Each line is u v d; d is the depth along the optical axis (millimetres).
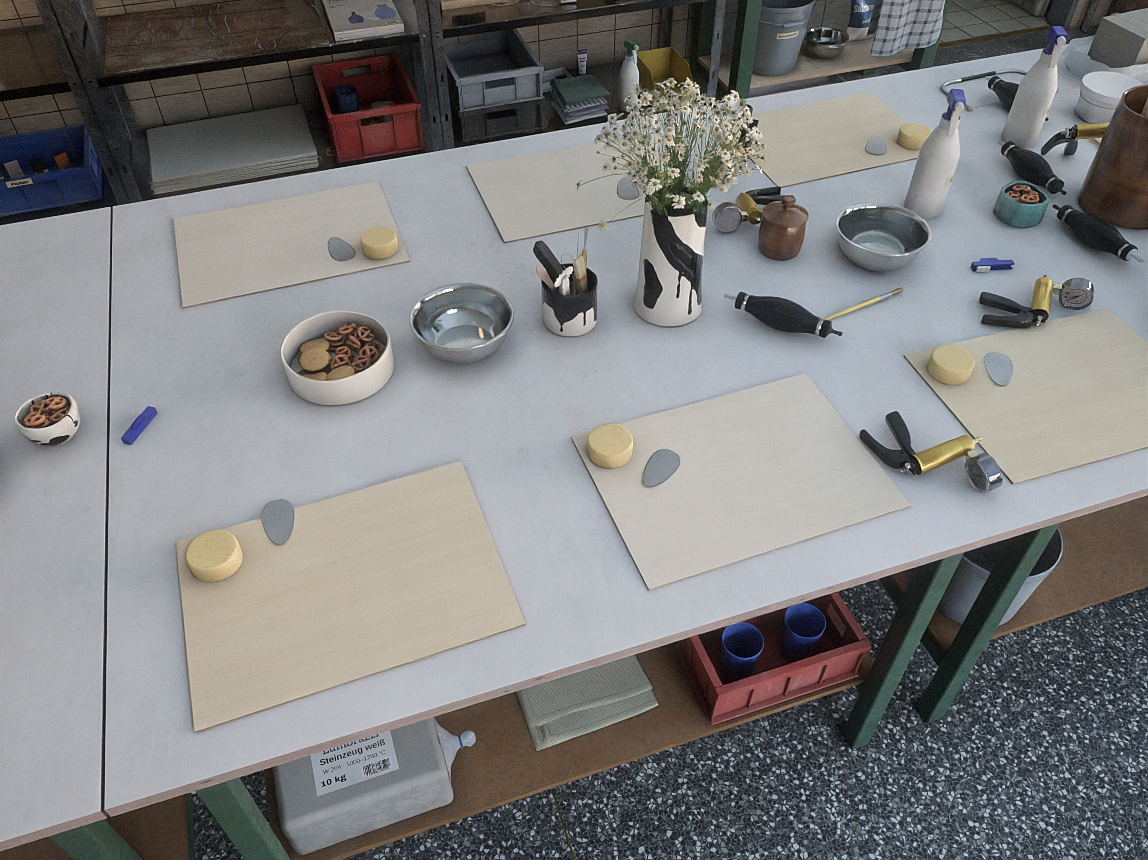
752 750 1853
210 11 2937
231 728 1062
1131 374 1473
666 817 1761
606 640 1142
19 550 1238
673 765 1832
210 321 1573
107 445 1378
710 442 1370
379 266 1676
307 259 1690
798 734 1877
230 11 2936
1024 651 2009
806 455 1352
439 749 1505
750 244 1729
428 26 2824
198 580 1199
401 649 1129
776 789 1798
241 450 1365
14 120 3049
